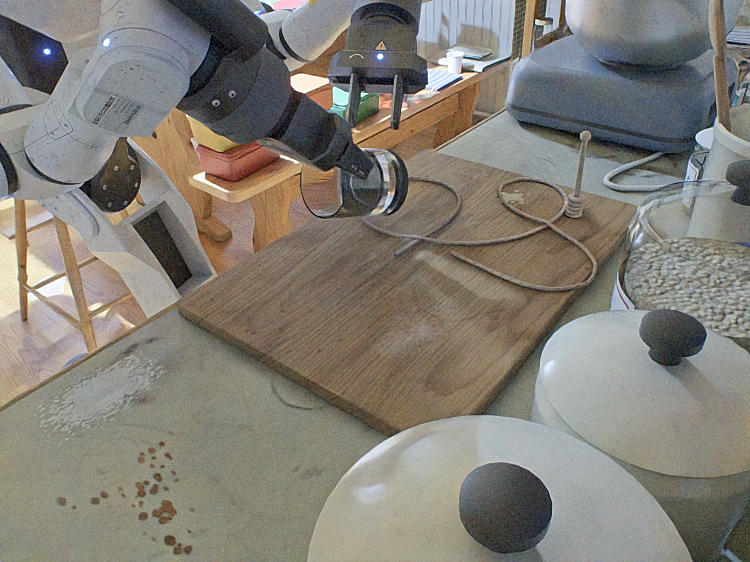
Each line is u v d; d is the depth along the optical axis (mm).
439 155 934
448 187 841
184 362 609
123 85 448
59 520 470
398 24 739
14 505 483
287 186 2119
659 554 225
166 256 1087
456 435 272
